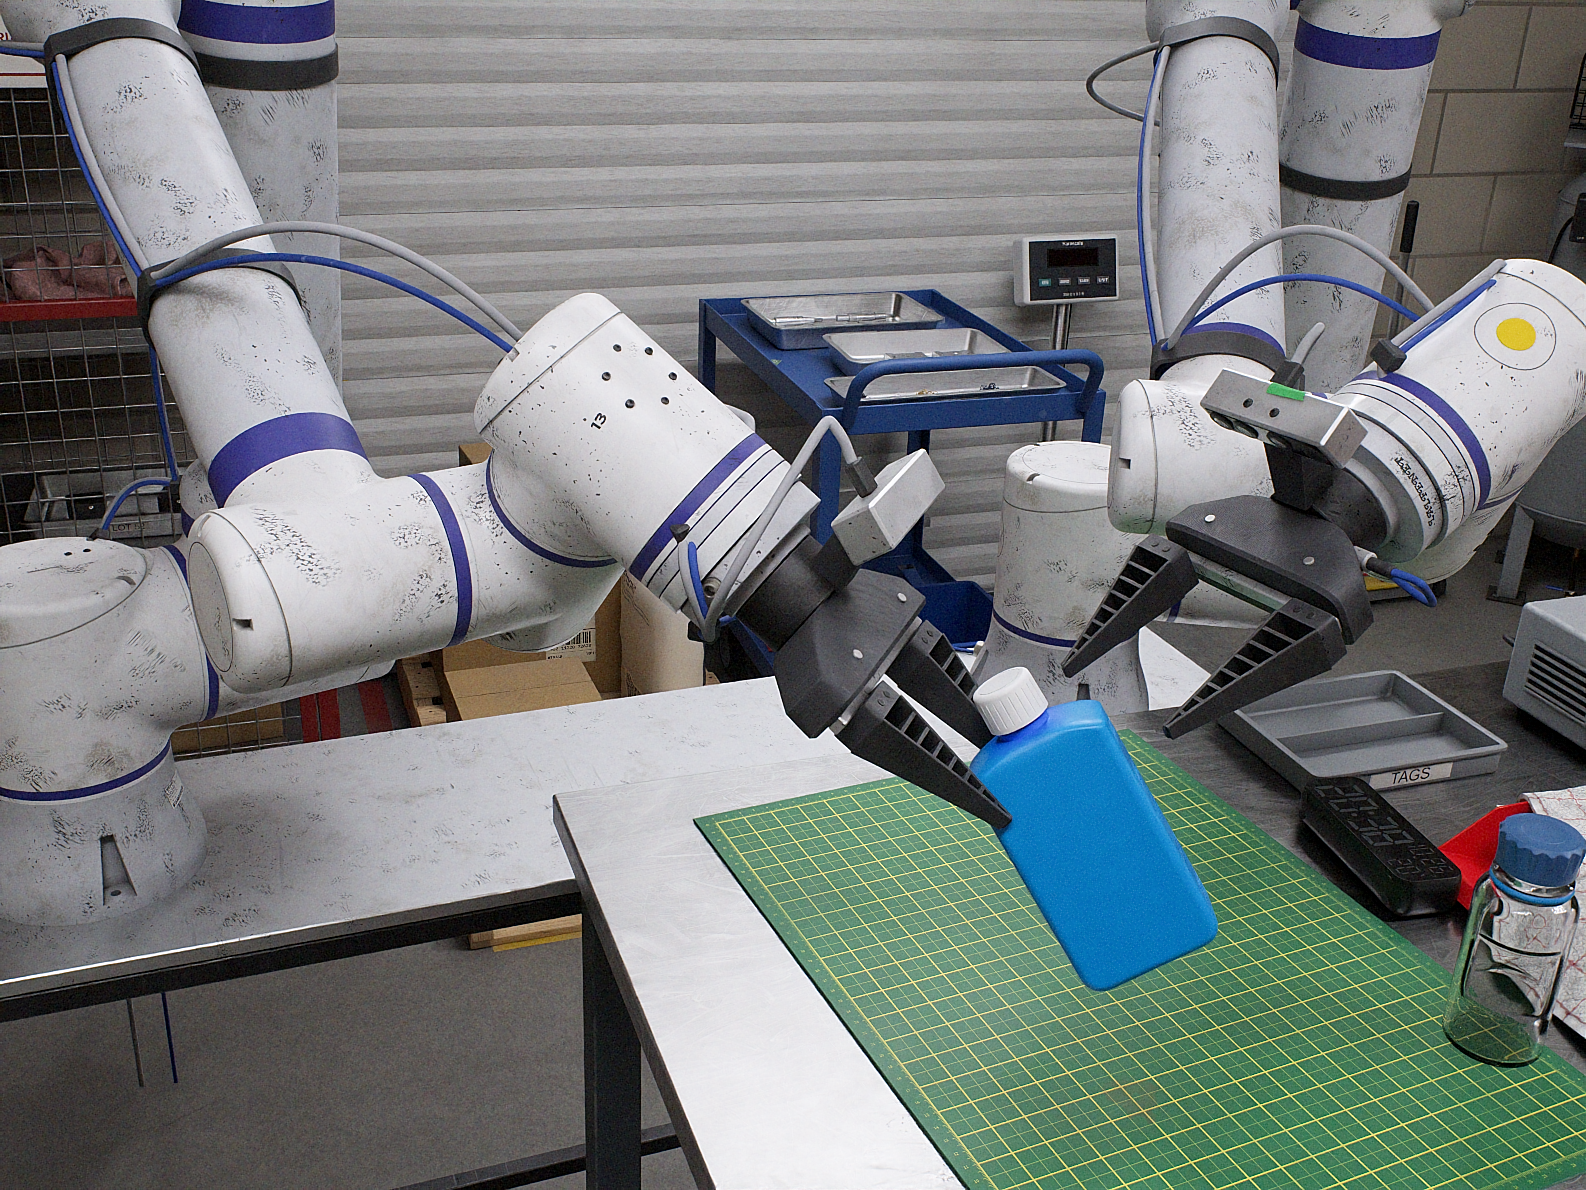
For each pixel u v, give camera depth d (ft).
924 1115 3.497
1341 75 4.486
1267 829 4.633
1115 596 3.014
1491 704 5.403
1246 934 4.145
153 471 10.168
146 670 4.418
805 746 5.566
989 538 12.998
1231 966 4.019
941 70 11.434
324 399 2.994
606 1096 4.910
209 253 2.898
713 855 4.414
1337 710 5.297
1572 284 2.937
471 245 10.825
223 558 2.709
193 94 3.287
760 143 11.215
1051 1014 3.824
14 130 9.862
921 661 2.891
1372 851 4.307
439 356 11.040
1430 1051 3.748
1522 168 13.579
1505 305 2.940
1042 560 5.442
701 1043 3.703
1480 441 2.858
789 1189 3.300
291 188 4.064
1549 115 13.459
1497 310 2.938
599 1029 4.803
